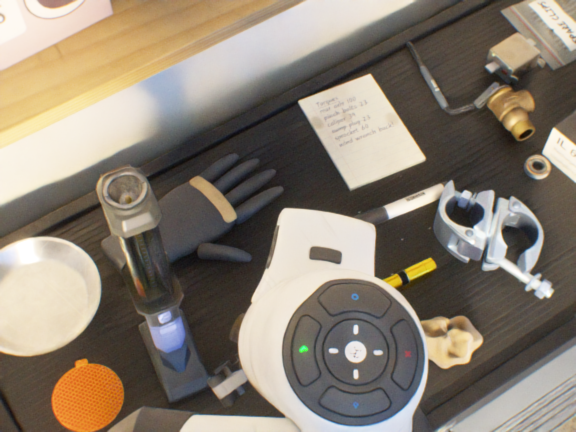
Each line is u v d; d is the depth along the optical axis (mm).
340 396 424
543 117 1175
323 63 1282
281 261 579
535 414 1130
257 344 473
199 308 1041
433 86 1189
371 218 1080
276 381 439
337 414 424
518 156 1146
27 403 986
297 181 1127
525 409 1052
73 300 1040
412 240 1086
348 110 1173
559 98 1191
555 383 1067
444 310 1040
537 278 1032
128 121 1130
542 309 1041
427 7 1325
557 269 1066
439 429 991
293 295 451
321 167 1138
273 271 575
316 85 1191
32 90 730
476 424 1043
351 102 1179
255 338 482
